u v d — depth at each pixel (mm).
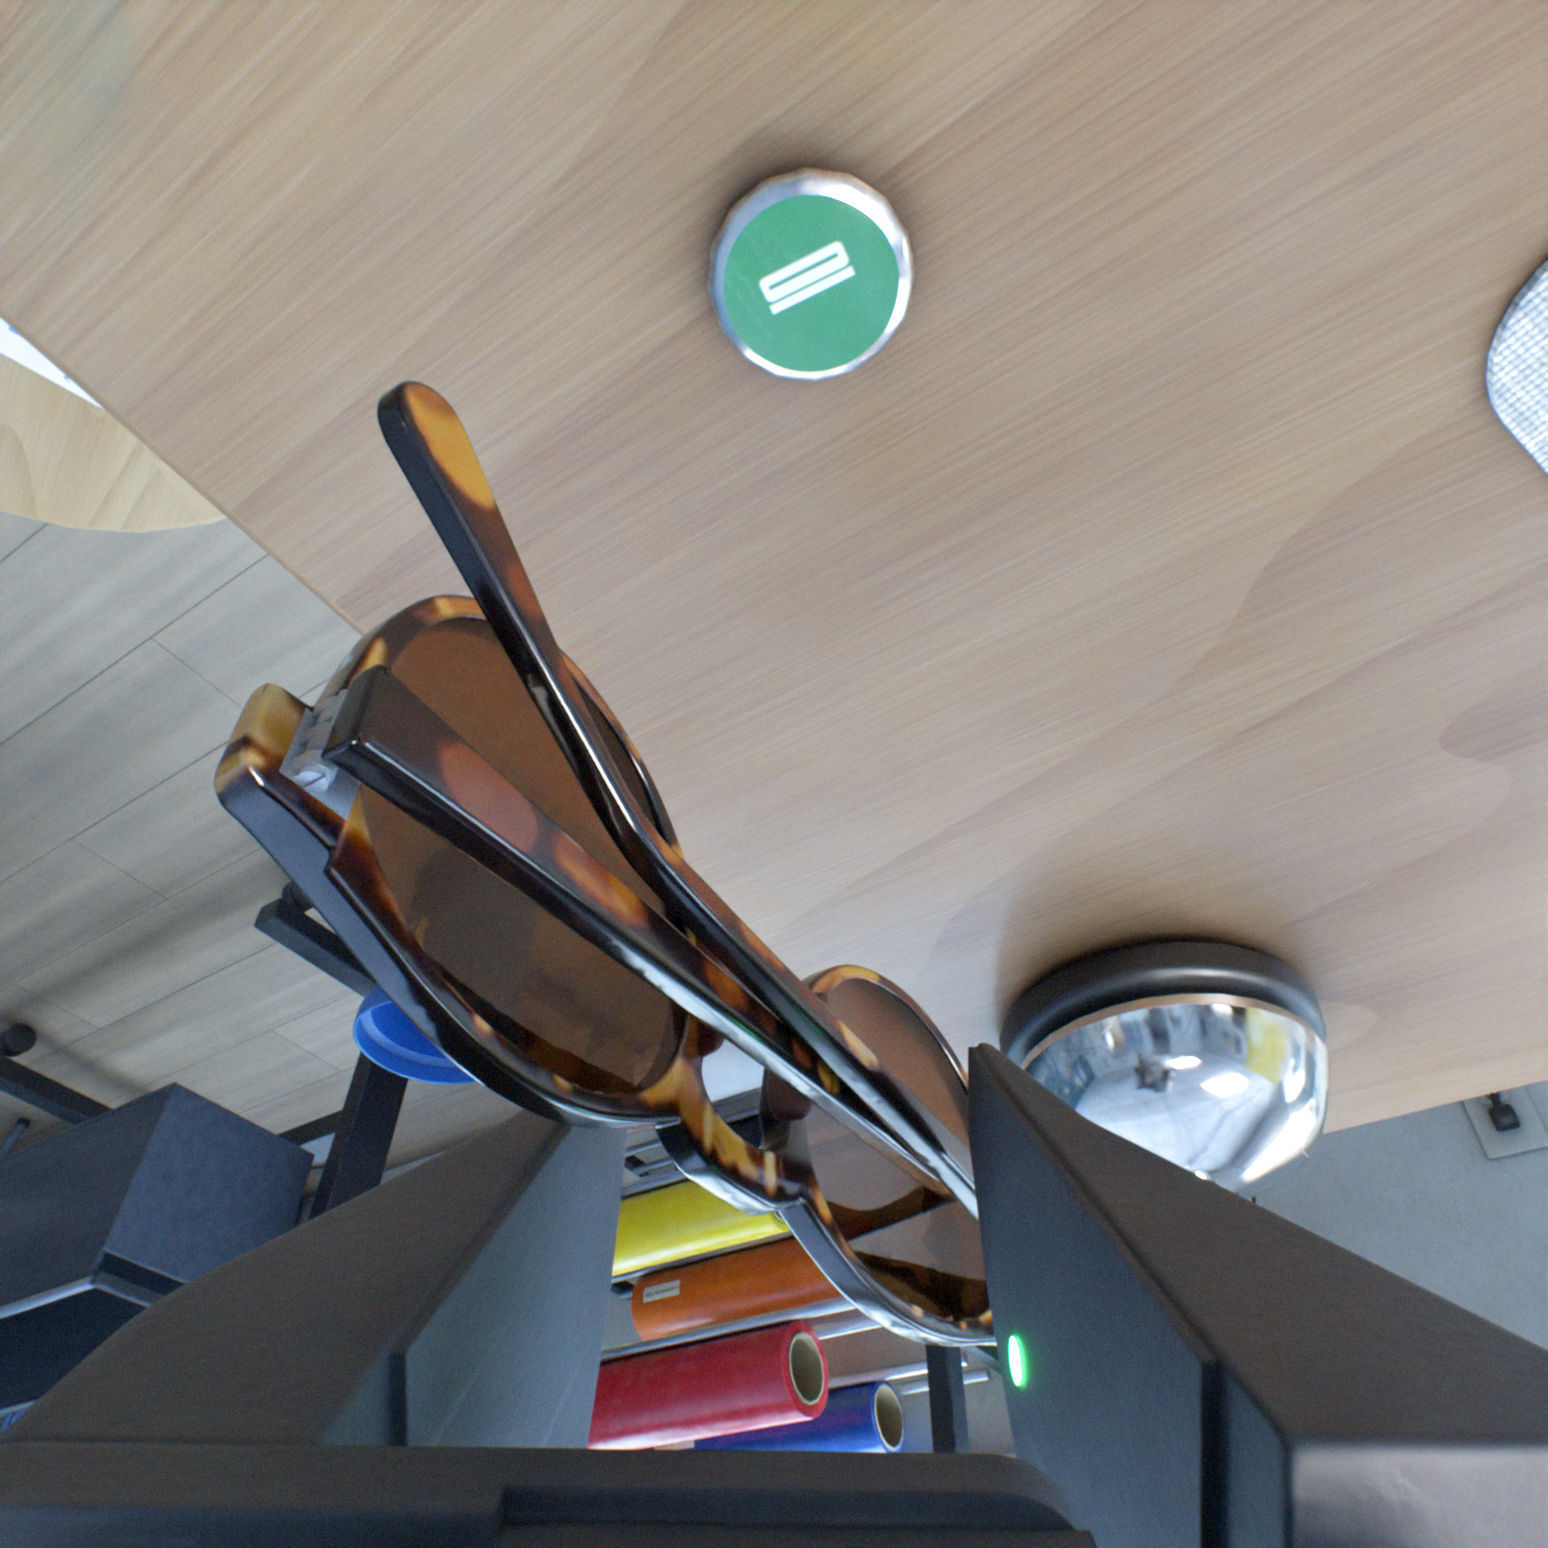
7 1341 1877
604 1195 123
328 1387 65
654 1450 59
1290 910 280
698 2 150
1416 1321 71
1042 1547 54
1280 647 223
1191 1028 271
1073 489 200
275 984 2084
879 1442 1457
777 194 162
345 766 80
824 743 245
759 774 252
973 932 290
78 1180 1551
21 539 1411
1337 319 177
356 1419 65
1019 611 218
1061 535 206
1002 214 168
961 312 178
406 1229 86
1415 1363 67
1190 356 182
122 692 1587
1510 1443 60
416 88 159
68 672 1564
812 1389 1363
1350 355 181
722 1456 59
